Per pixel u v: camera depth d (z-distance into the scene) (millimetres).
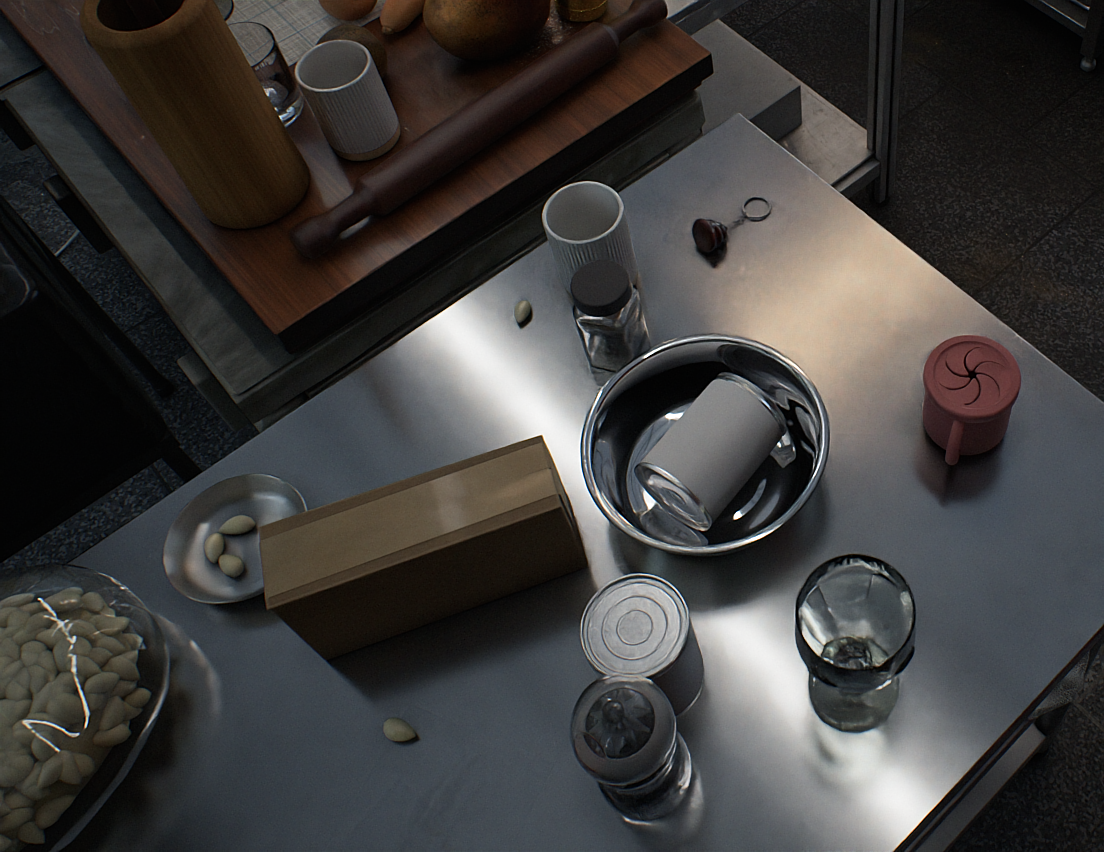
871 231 1220
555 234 1081
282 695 947
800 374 1038
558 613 987
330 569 882
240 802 901
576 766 917
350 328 1227
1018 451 1075
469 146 1236
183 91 1057
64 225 2269
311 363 1214
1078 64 2527
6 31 1476
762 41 2566
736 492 1010
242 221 1194
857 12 2620
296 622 896
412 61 1349
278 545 892
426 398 1105
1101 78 2503
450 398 1105
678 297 1172
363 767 916
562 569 994
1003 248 2242
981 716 939
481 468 930
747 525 1032
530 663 963
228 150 1124
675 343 1057
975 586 1001
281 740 927
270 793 905
